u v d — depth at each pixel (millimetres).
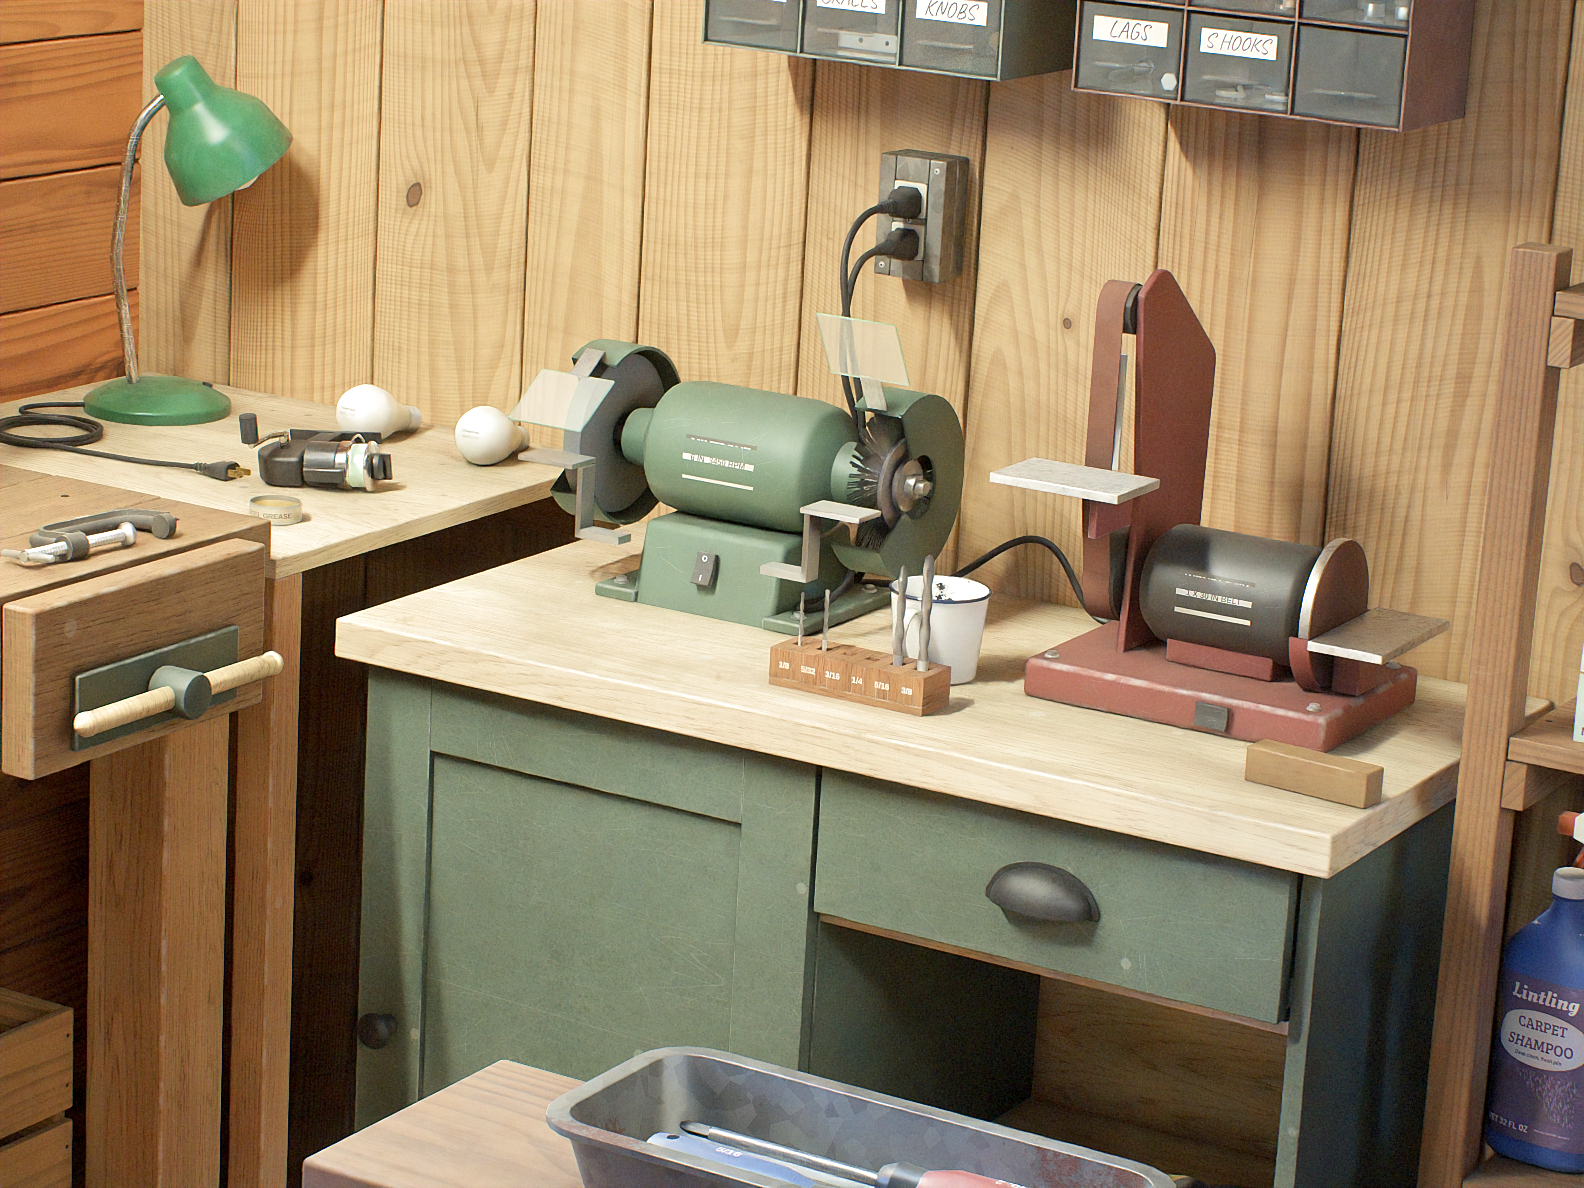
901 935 3358
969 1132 1702
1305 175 3542
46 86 4062
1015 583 3770
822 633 3594
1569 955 3250
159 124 4192
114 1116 3567
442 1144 1753
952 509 3644
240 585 3376
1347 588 3377
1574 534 3476
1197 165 3594
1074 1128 3766
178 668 3280
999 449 3752
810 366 3840
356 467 3749
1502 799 3184
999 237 3710
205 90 3978
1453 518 3531
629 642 3528
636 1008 3500
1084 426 3701
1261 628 3355
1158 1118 3775
